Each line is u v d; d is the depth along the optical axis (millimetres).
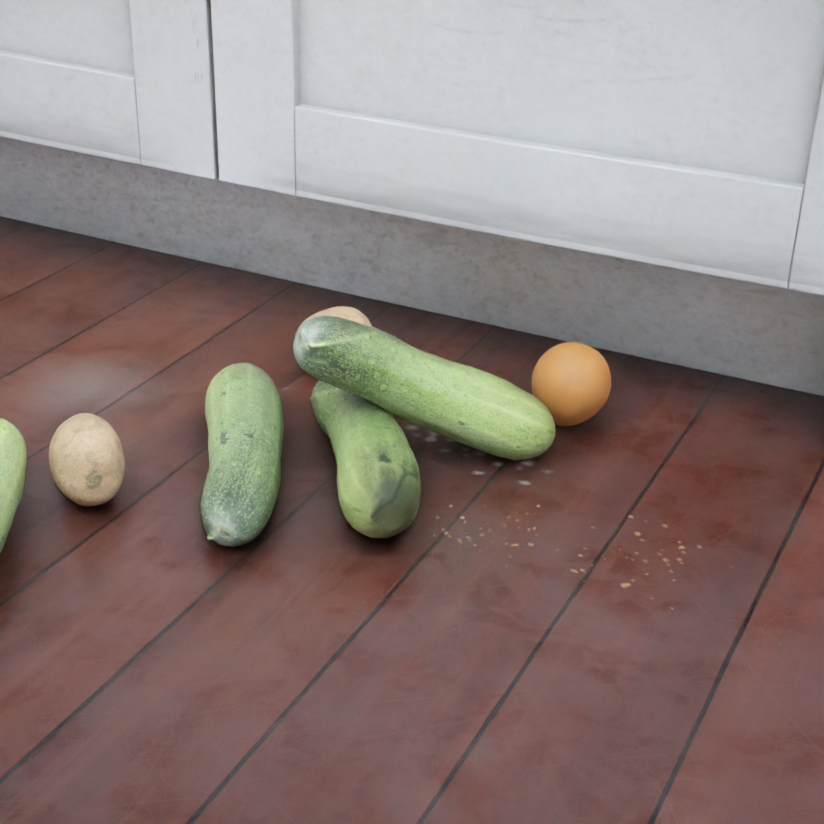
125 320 1024
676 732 643
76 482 776
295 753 625
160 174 1111
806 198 803
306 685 665
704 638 705
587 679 674
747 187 815
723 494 828
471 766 620
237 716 646
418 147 898
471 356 985
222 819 590
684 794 609
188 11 934
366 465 761
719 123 816
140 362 964
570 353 872
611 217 859
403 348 815
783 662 690
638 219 852
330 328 789
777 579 752
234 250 1108
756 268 832
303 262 1084
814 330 926
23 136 1038
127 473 834
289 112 930
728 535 789
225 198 1092
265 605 720
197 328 1015
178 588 732
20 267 1106
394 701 657
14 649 686
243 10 915
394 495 746
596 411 880
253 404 817
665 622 716
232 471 762
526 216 884
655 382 955
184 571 746
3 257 1123
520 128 871
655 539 783
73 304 1047
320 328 787
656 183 838
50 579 738
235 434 791
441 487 827
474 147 881
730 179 817
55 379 939
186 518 791
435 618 714
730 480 842
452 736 637
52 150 1149
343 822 589
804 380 943
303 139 933
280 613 715
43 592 728
